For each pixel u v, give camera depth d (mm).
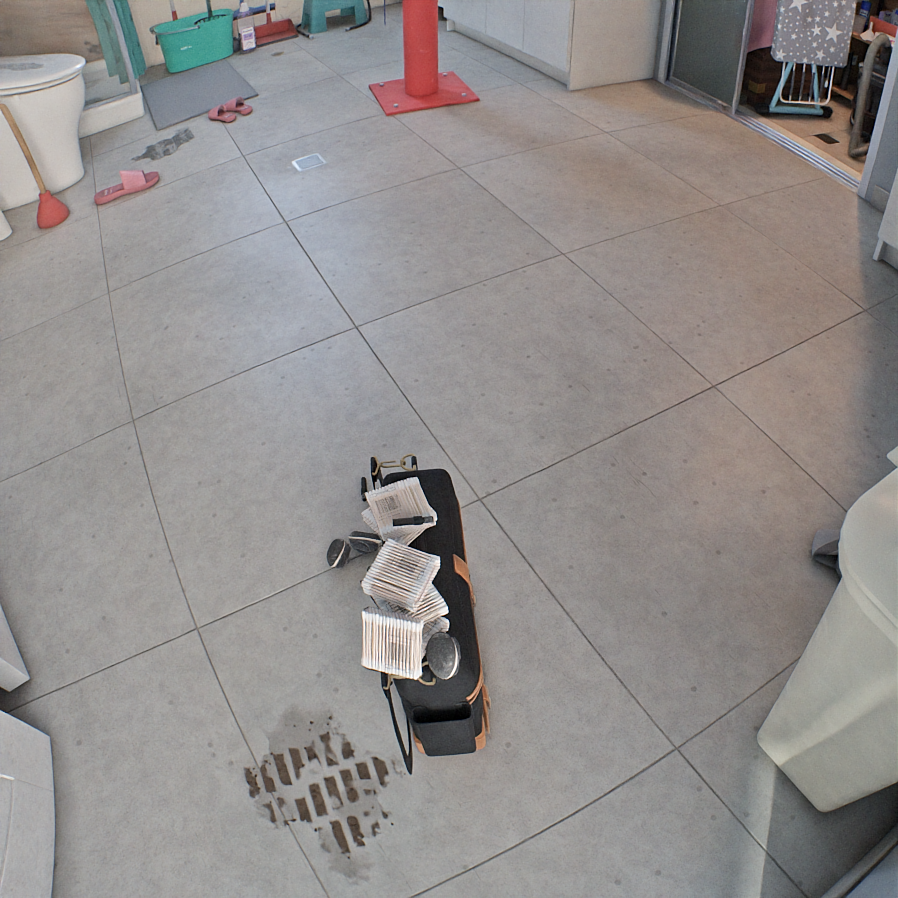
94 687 1046
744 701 1141
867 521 689
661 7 2806
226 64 3211
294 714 1077
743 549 1360
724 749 1078
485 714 1069
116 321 1745
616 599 1277
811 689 861
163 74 3223
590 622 1243
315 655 1160
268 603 1221
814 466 1512
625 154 2466
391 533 952
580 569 1318
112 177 2361
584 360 1705
